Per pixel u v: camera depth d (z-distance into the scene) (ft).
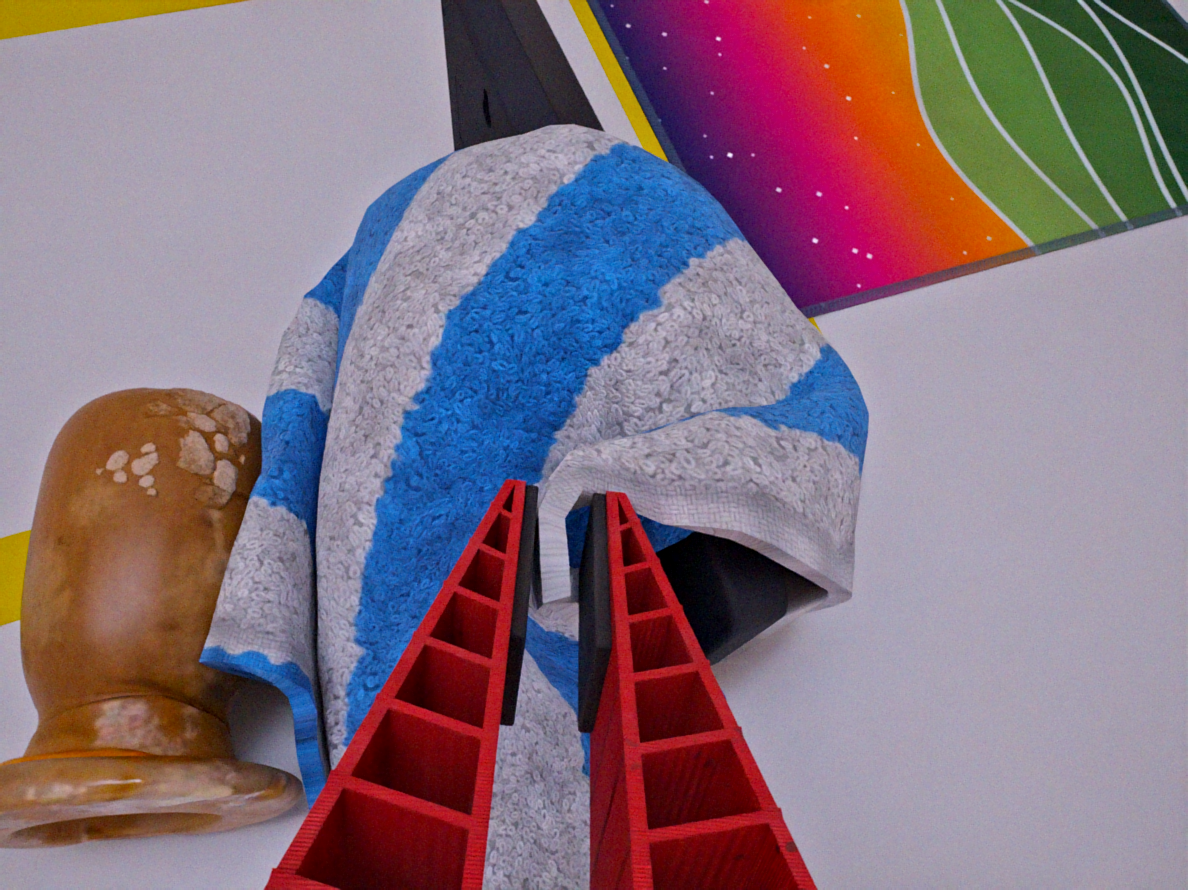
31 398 0.708
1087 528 0.747
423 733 0.253
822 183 0.887
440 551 0.549
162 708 0.481
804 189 0.881
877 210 0.878
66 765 0.409
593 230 0.501
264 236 0.800
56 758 0.415
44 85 0.855
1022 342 0.828
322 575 0.531
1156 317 0.858
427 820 0.221
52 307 0.747
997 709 0.670
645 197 0.518
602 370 0.484
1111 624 0.710
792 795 0.628
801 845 0.614
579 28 0.962
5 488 0.673
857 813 0.627
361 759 0.235
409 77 0.905
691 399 0.469
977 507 0.746
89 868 0.567
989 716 0.667
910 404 0.785
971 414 0.787
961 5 1.036
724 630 0.475
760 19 0.989
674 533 0.460
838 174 0.895
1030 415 0.793
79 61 0.873
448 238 0.520
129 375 0.725
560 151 0.519
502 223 0.509
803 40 0.981
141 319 0.750
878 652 0.681
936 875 0.614
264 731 0.614
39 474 0.681
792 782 0.632
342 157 0.850
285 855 0.203
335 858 0.232
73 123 0.838
